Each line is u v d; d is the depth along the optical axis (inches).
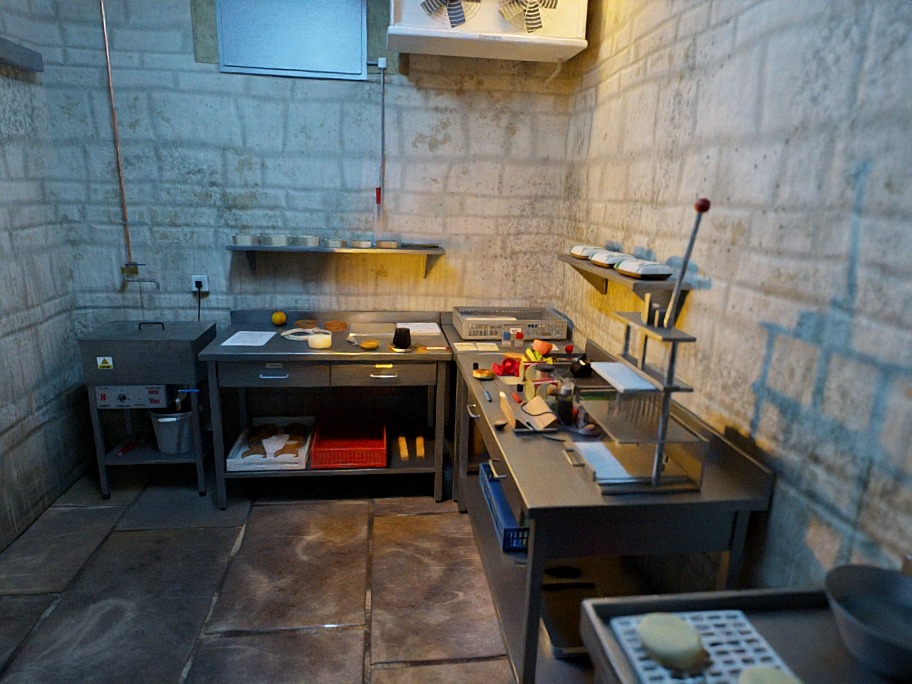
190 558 106.44
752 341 68.55
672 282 81.07
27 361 114.82
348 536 114.85
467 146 134.12
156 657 84.09
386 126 130.70
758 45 67.05
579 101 127.73
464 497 115.26
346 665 83.84
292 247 125.62
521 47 113.94
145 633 88.45
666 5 89.00
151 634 88.30
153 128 124.94
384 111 129.84
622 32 105.14
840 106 55.39
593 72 119.61
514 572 91.88
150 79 122.37
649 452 72.81
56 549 107.67
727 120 73.26
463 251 140.19
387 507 125.80
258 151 128.79
